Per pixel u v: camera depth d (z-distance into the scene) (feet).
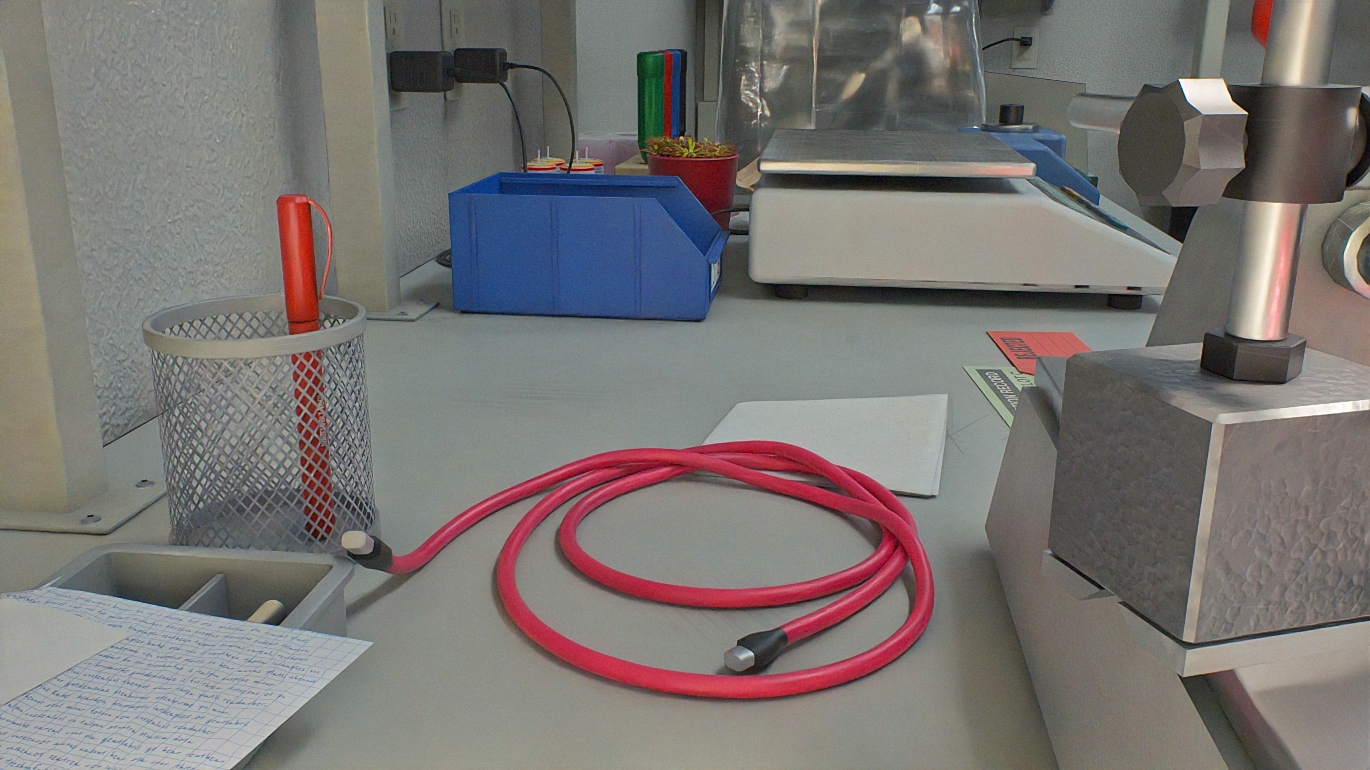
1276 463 0.773
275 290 2.874
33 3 1.596
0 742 1.017
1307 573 0.807
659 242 2.858
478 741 1.194
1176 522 0.794
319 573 1.366
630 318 2.934
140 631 1.198
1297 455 0.776
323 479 1.609
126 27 2.231
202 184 2.521
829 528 1.710
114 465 1.932
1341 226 0.981
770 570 1.576
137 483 1.819
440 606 1.471
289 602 1.381
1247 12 10.984
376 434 2.088
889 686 1.301
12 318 1.642
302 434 1.483
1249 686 0.790
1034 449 1.453
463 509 1.767
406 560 1.503
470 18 4.333
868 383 2.414
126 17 2.230
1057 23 11.194
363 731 1.210
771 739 1.202
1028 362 2.555
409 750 1.179
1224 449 0.757
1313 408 0.773
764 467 1.901
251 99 2.719
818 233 3.054
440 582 1.534
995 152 3.216
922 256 3.040
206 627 1.209
